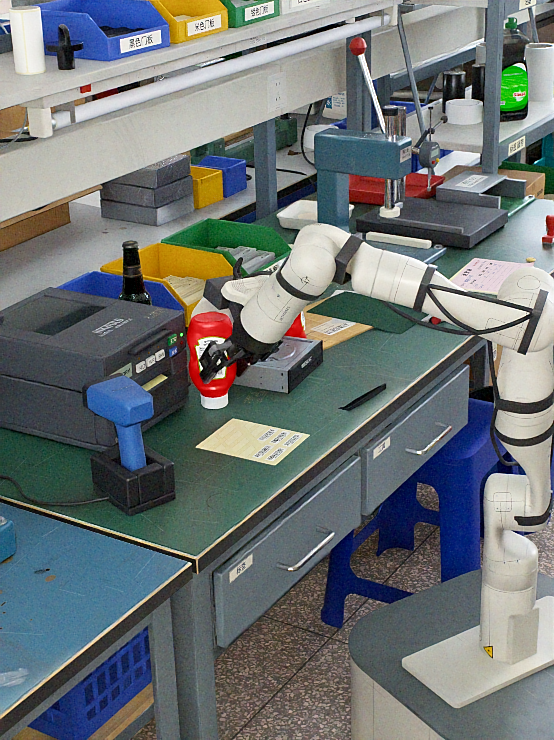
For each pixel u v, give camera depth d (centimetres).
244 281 202.2
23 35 206.6
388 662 226.5
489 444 270.9
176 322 208.2
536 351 186.5
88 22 217.5
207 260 263.4
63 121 213.7
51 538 177.8
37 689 148.0
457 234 285.5
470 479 264.5
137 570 169.7
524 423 197.9
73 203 332.7
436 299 183.8
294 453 199.0
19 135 243.2
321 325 246.3
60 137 248.2
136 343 199.4
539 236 293.9
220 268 262.2
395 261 186.4
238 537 180.6
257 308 196.8
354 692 231.6
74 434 201.0
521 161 592.1
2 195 237.6
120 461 187.3
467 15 394.4
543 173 377.1
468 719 211.9
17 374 202.5
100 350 195.2
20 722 150.6
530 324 182.3
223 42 239.3
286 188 342.5
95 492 188.8
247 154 361.2
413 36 366.3
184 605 179.6
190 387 222.7
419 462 234.0
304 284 187.3
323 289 188.2
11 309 212.4
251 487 189.5
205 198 325.9
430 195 323.7
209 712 188.0
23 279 279.7
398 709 218.9
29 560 172.7
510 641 221.5
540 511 211.1
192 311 248.5
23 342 199.5
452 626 235.8
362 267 186.2
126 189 313.7
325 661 277.2
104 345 197.0
